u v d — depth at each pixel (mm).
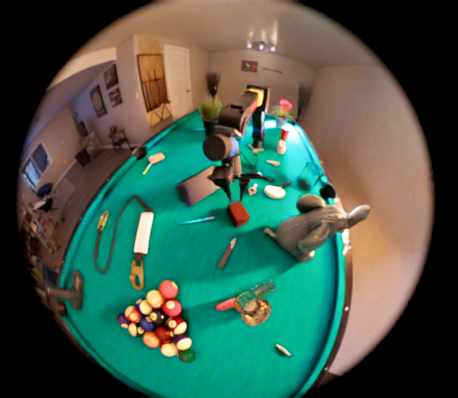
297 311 251
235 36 988
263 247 392
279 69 2079
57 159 1343
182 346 156
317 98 1969
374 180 696
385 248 404
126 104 1329
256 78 2554
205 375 104
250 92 301
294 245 317
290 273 334
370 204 745
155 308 229
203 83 2712
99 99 1096
